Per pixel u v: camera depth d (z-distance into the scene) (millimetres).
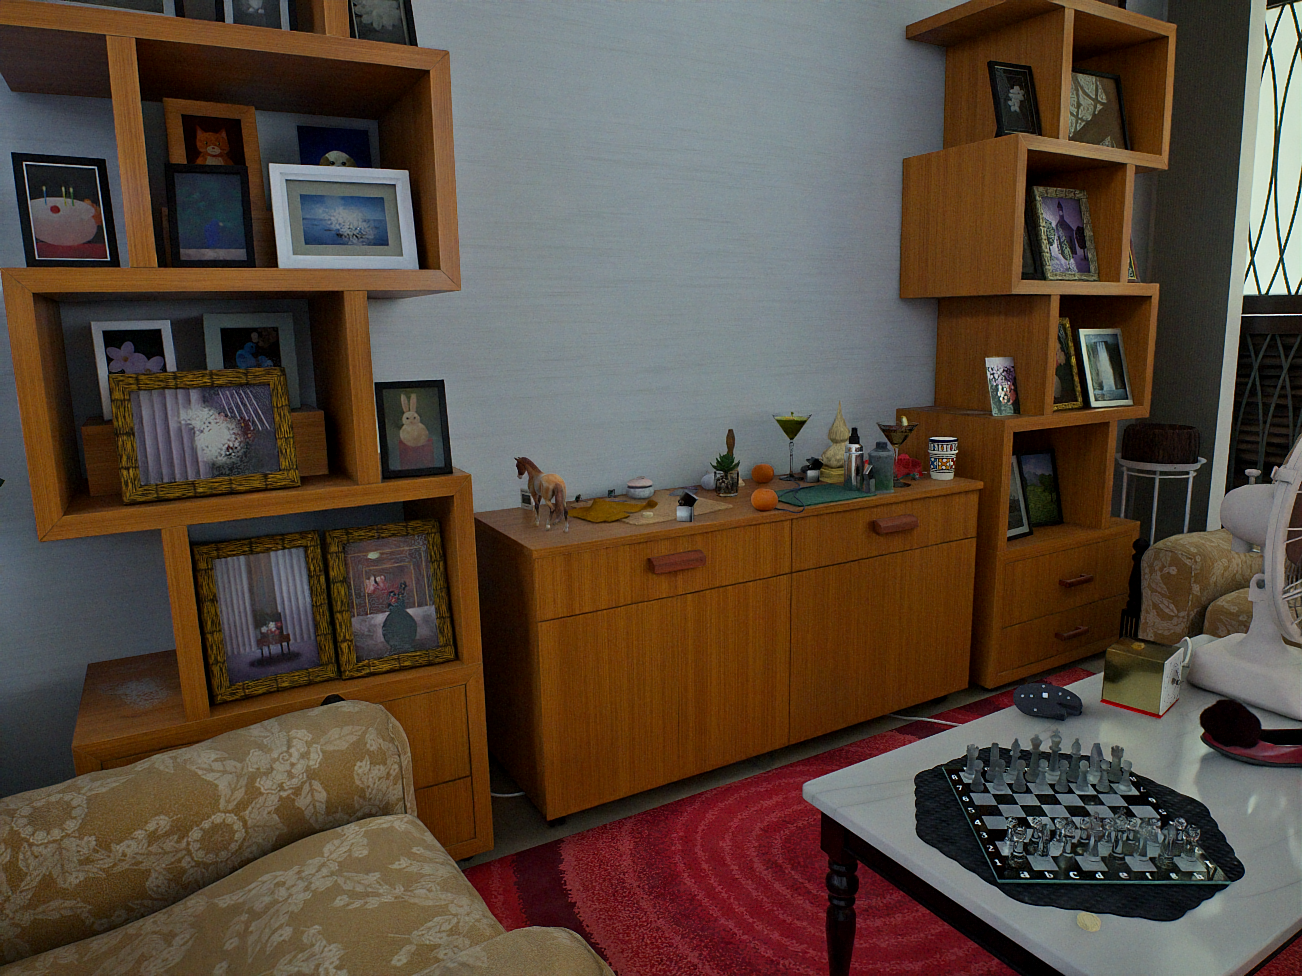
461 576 1727
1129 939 945
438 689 1745
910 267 2713
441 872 1213
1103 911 989
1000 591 2572
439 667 1753
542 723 1866
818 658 2240
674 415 2430
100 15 1296
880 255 2717
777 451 2630
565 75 2126
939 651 2472
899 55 2637
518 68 2066
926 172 2615
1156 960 912
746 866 1822
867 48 2572
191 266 1459
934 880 1076
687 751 2073
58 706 1785
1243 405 3193
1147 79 2666
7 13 1238
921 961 1533
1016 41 2490
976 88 2629
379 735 1411
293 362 1768
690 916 1669
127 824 1205
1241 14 2894
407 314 2026
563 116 2140
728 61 2346
